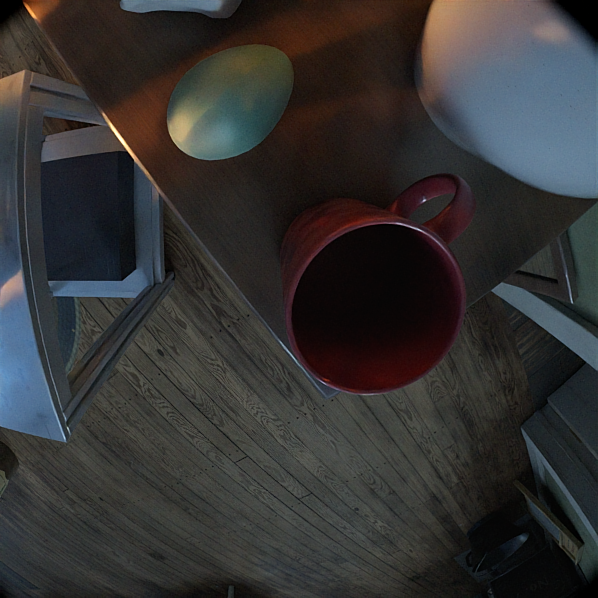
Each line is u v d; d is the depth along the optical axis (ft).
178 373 3.795
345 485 4.555
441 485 4.738
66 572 5.864
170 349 3.688
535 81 0.279
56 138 2.405
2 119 0.821
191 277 3.424
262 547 5.086
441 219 0.499
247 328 3.641
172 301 3.500
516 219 0.776
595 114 0.232
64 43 0.558
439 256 0.526
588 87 0.214
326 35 0.612
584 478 3.008
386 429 4.215
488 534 4.884
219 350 3.715
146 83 0.630
